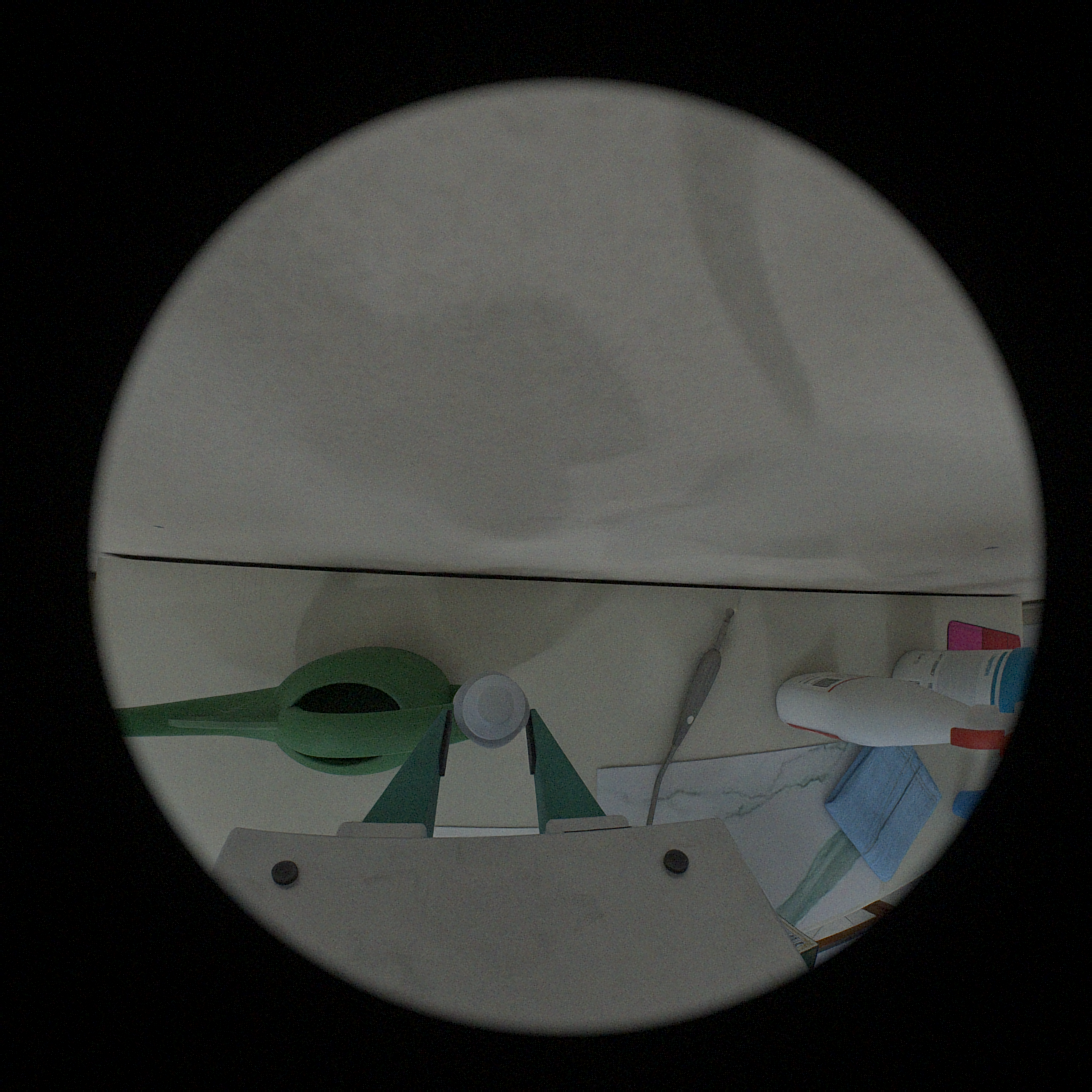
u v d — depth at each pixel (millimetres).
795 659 483
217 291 57
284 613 363
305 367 81
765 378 84
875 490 148
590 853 96
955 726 294
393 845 92
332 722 239
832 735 389
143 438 107
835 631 504
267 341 72
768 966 69
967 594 602
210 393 88
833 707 384
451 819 368
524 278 60
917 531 207
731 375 84
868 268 53
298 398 93
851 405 92
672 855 95
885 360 74
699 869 93
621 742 418
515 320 70
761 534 224
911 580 419
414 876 86
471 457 129
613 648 432
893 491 148
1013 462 111
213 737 330
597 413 101
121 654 317
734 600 475
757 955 72
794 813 449
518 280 61
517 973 68
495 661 402
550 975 68
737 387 88
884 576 389
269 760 339
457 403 97
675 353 78
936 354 70
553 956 72
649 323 70
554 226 51
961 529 199
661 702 435
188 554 327
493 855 93
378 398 94
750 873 92
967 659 431
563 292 63
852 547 253
